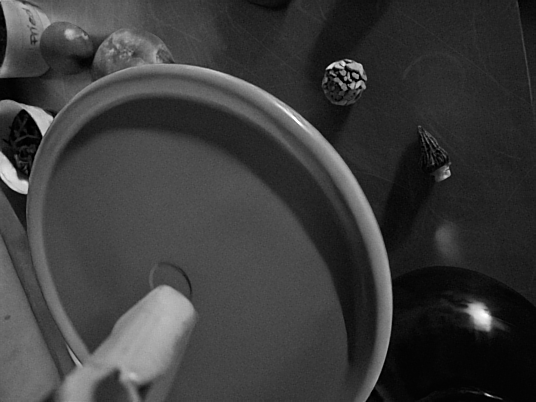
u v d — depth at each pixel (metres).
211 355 0.181
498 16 0.246
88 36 0.372
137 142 0.164
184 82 0.141
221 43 0.334
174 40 0.353
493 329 0.201
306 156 0.130
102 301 0.205
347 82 0.267
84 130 0.175
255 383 0.174
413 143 0.291
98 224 0.189
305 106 0.318
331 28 0.292
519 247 0.279
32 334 0.445
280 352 0.163
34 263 0.215
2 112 0.403
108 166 0.175
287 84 0.319
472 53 0.258
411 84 0.280
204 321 0.177
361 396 0.147
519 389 0.187
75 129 0.177
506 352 0.194
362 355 0.143
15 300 0.434
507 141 0.264
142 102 0.156
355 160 0.313
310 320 0.152
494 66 0.255
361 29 0.284
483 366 0.192
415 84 0.279
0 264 0.425
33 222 0.206
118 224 0.183
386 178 0.307
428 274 0.246
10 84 0.467
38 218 0.206
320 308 0.148
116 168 0.173
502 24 0.247
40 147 0.185
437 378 0.200
